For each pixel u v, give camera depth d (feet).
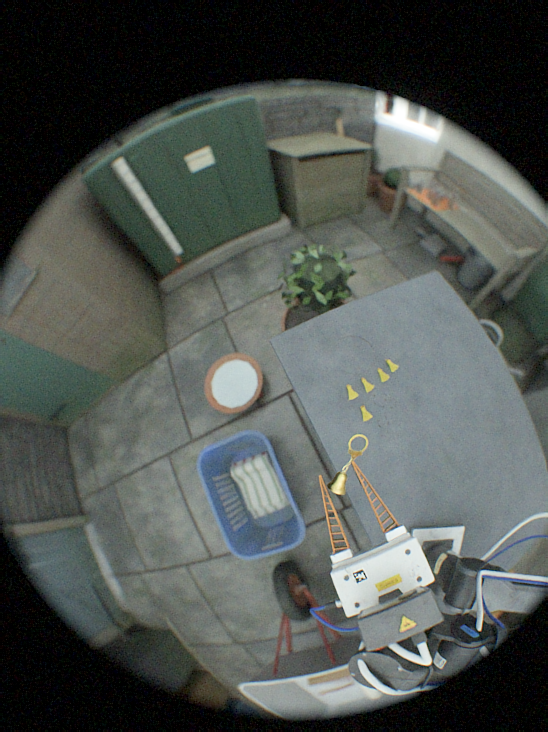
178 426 4.166
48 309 1.924
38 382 2.750
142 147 1.552
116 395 4.575
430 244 4.578
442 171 2.875
